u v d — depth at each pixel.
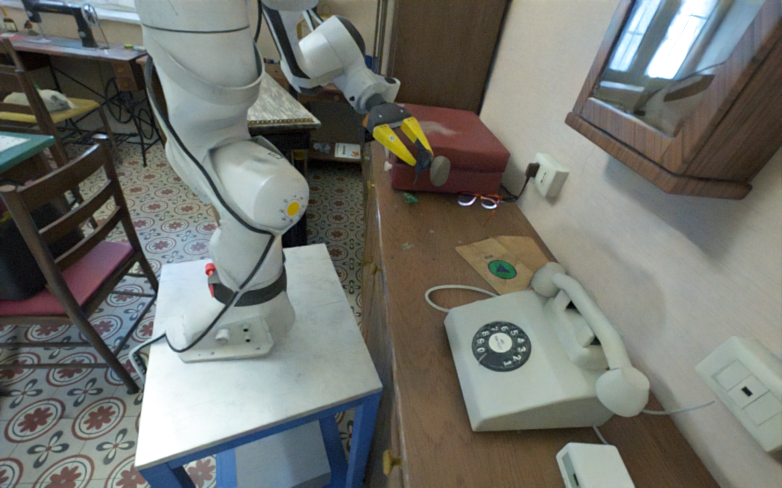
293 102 1.443
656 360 0.612
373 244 1.169
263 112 1.296
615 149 0.559
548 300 0.555
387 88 0.821
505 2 1.218
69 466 1.102
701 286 0.542
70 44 2.260
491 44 1.297
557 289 0.579
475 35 1.273
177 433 0.525
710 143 0.435
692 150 0.439
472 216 0.976
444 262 0.791
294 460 0.984
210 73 0.374
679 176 0.462
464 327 0.576
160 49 0.355
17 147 1.174
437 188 1.036
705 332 0.533
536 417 0.473
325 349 0.679
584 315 0.494
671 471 0.486
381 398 0.796
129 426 1.216
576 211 0.839
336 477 1.053
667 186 0.466
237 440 0.552
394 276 0.729
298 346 0.676
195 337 0.610
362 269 1.705
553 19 0.973
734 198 0.484
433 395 0.527
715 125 0.420
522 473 0.456
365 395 0.628
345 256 2.120
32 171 1.237
